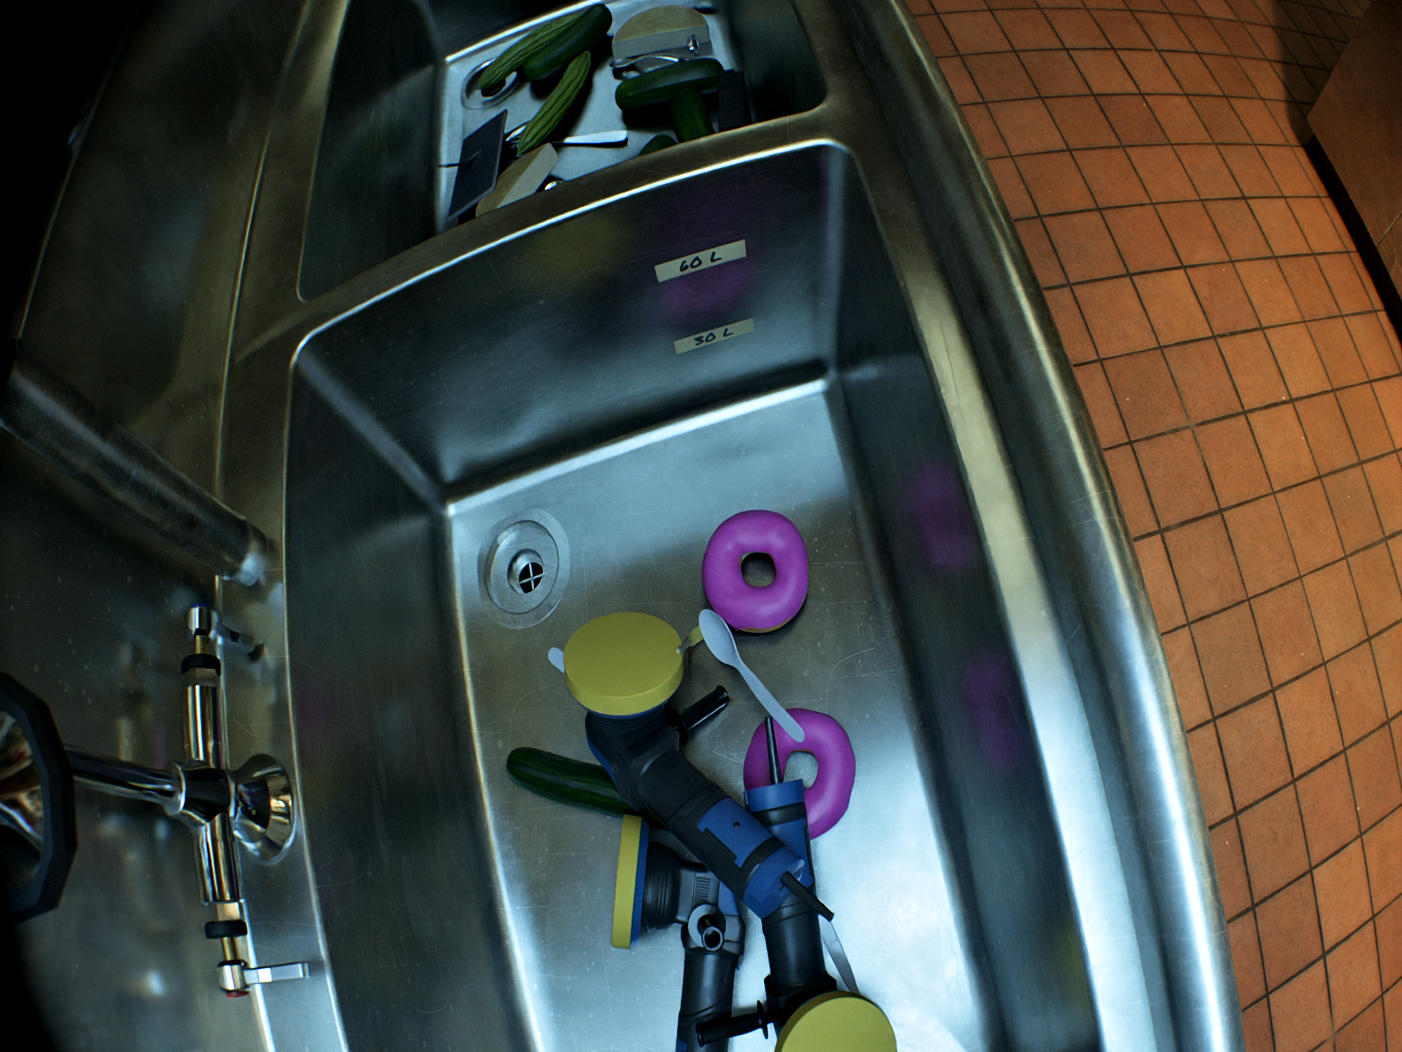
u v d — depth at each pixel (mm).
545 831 715
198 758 347
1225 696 1316
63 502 280
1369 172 1357
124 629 334
